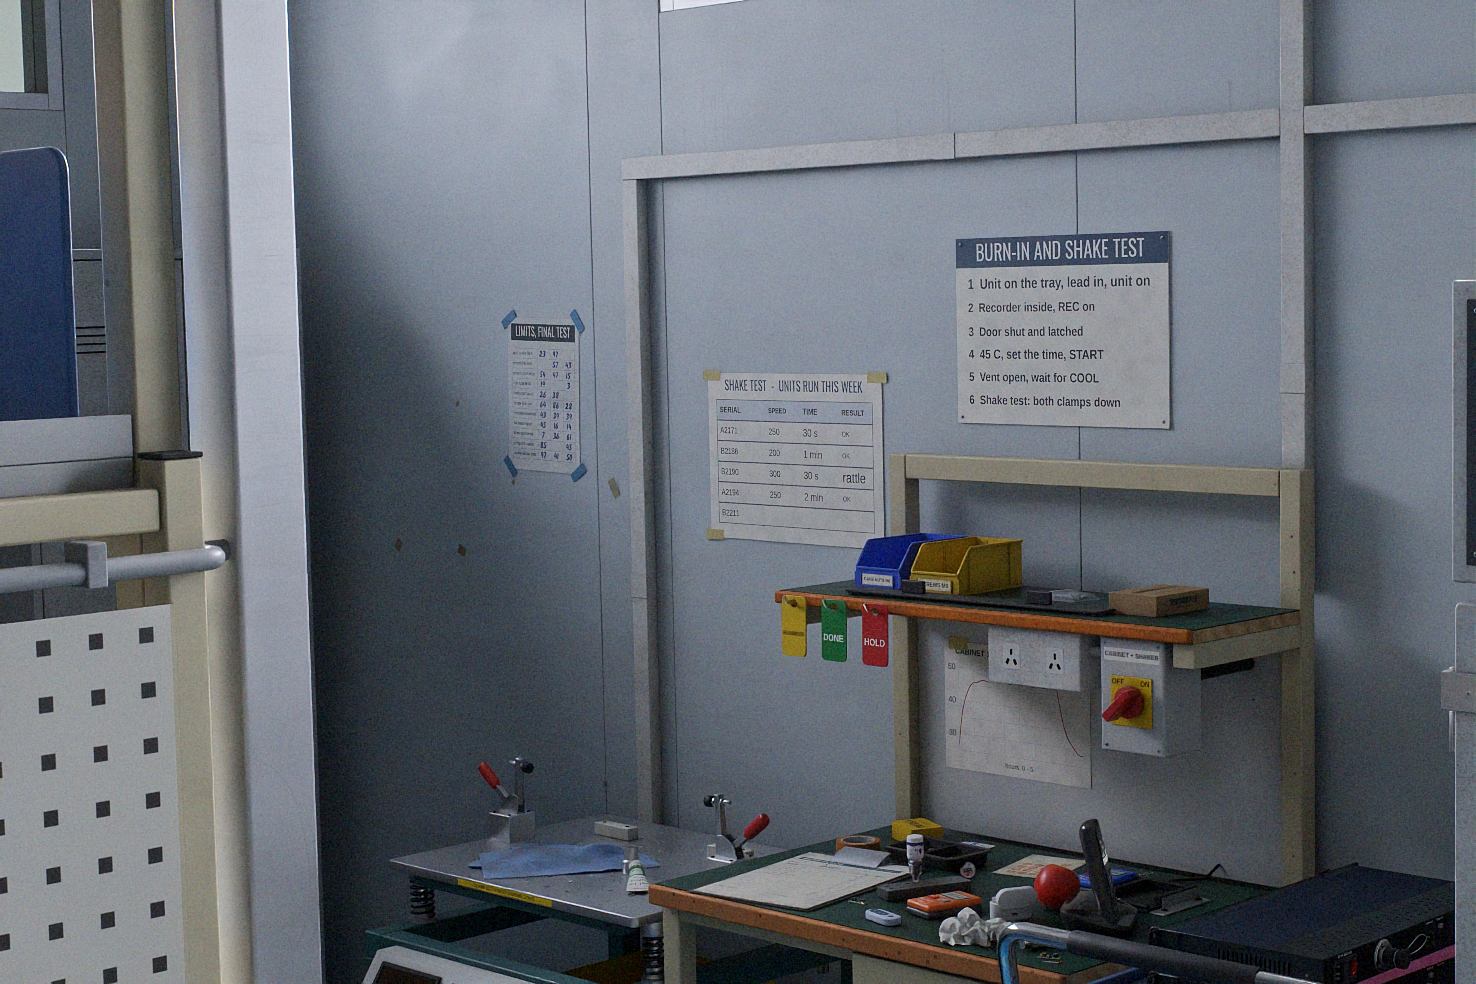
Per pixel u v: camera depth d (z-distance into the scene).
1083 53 3.949
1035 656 3.674
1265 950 2.989
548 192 4.871
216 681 1.843
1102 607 3.668
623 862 4.236
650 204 4.671
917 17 4.183
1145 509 3.928
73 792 1.711
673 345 4.654
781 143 4.423
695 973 3.888
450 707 5.204
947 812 4.200
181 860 1.773
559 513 4.916
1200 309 3.829
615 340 4.766
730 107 4.506
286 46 1.821
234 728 1.831
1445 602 3.572
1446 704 2.713
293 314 1.835
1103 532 3.988
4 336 1.868
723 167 4.489
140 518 1.745
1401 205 3.576
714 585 4.623
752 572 4.551
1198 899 3.669
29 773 1.688
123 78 1.771
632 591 4.739
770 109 4.436
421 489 5.220
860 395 4.331
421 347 5.186
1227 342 3.799
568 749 4.948
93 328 4.902
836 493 4.387
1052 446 4.048
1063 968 3.337
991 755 4.122
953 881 3.765
